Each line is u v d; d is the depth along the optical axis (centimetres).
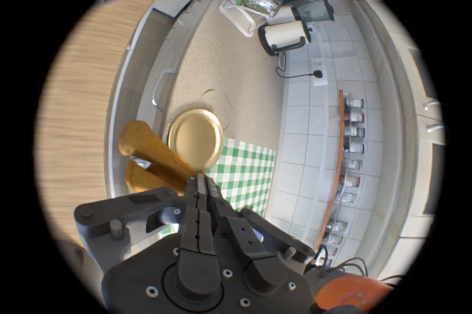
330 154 55.3
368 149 43.3
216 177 41.6
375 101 40.7
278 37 46.8
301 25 38.6
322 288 11.6
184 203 7.6
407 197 14.6
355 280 9.2
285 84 72.5
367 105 43.8
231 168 46.3
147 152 17.0
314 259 19.7
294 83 69.8
